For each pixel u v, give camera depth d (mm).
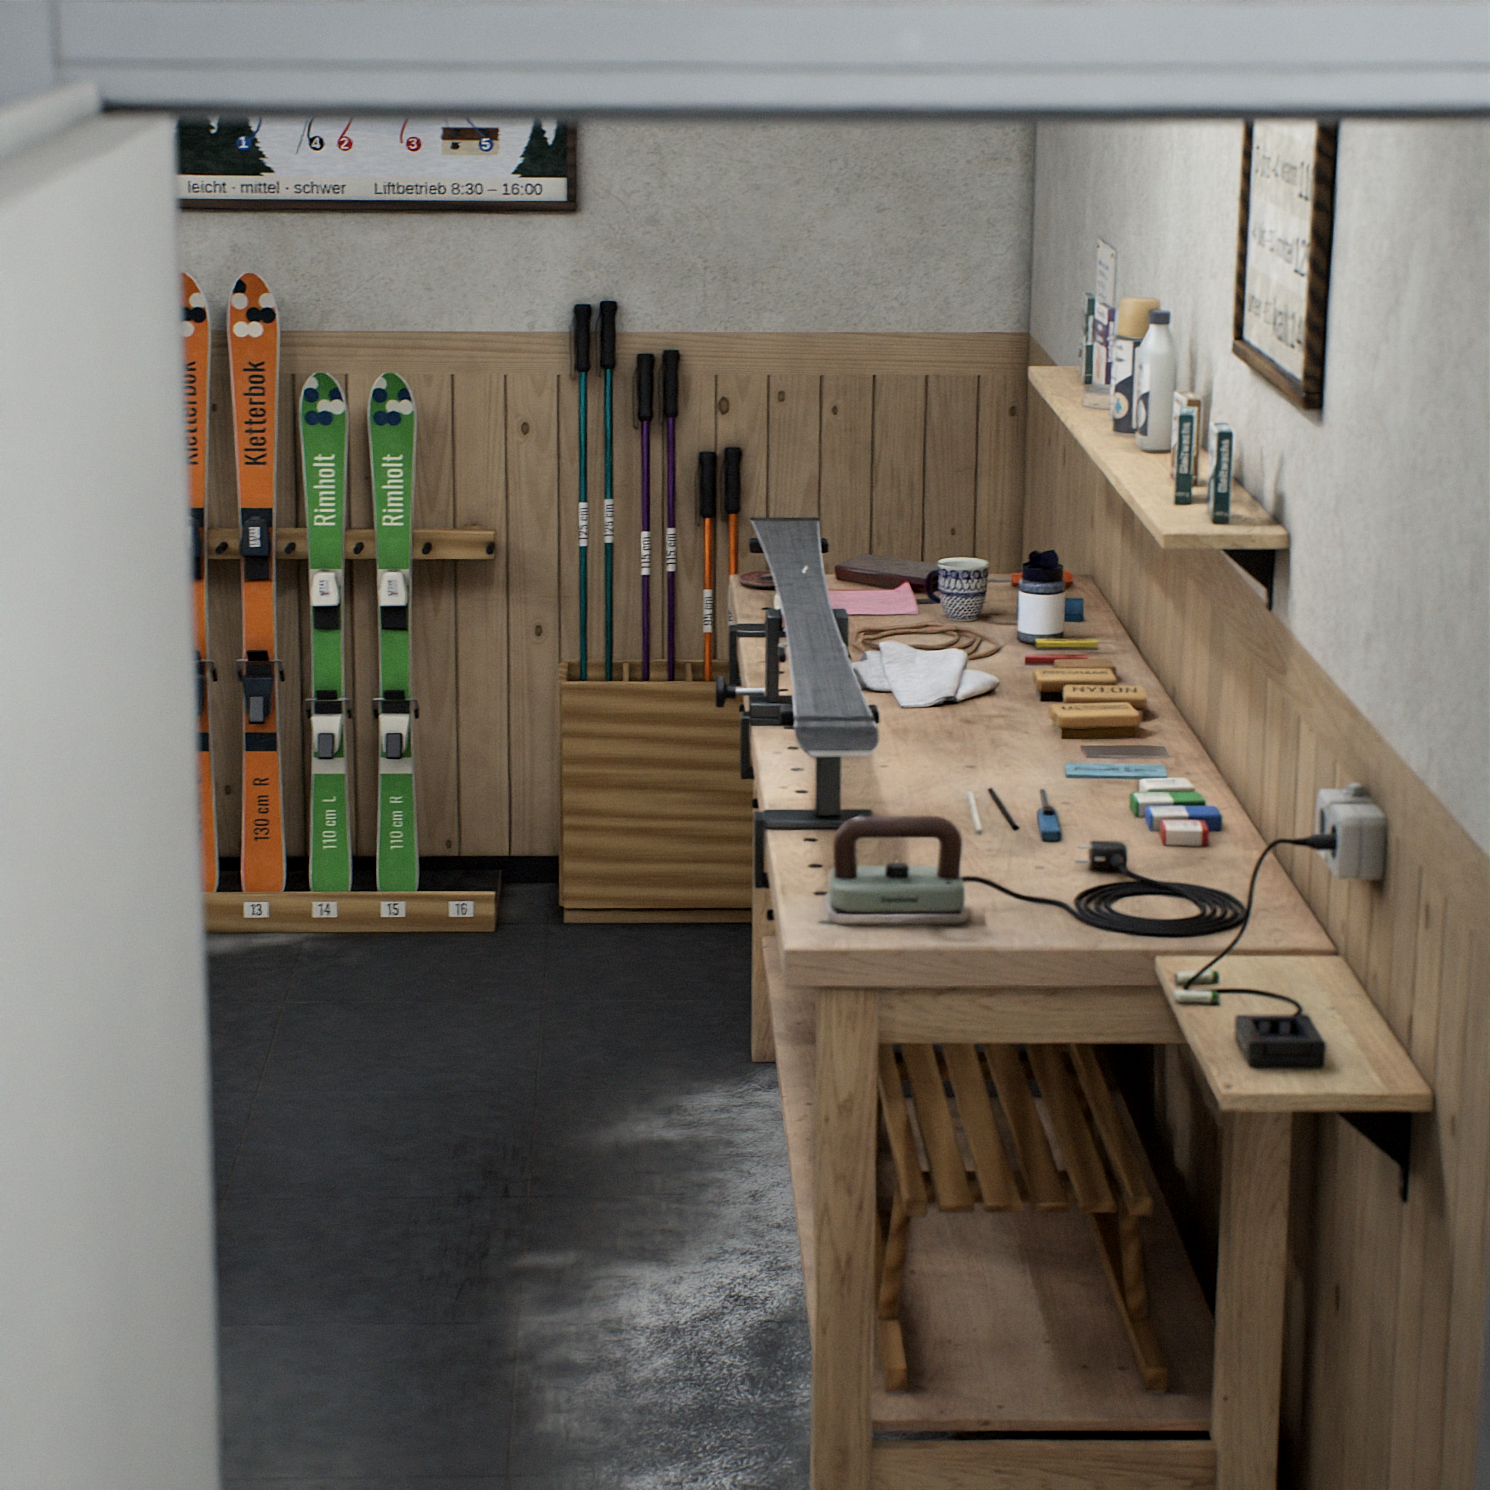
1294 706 4255
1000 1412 4271
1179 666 5136
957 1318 4545
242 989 6625
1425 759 3562
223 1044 6315
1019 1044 5341
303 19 1878
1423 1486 3594
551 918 7084
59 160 1566
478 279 7006
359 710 7230
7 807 1353
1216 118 1948
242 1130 5886
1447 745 3467
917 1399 4305
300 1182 5654
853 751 4239
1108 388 5308
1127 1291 4462
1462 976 3409
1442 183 3495
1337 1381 4019
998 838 4437
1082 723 4940
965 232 7008
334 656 7028
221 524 7121
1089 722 4941
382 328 7026
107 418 1613
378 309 7016
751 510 7143
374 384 6918
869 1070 4056
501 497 7122
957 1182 4358
